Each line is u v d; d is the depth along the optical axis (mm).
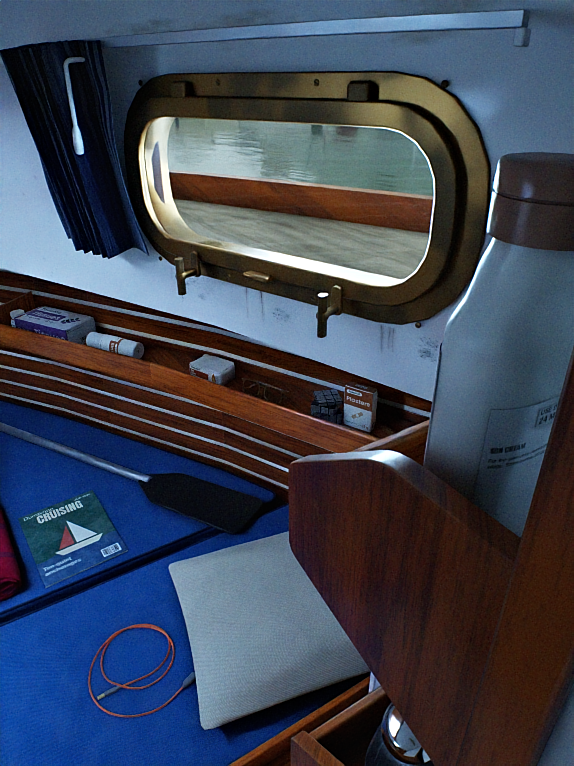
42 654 1160
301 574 1190
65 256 939
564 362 201
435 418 222
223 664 1049
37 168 883
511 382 195
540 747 166
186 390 1414
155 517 1534
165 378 1440
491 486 218
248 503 1557
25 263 1013
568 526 133
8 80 835
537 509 140
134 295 883
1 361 2024
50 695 1081
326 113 542
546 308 190
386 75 504
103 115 684
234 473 1739
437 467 227
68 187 763
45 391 2014
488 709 178
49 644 1182
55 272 973
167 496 1579
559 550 137
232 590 1171
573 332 198
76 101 677
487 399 199
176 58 659
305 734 411
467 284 543
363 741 454
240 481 1676
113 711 1053
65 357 1601
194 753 991
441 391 214
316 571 293
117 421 1898
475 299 198
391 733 347
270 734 1024
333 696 1089
